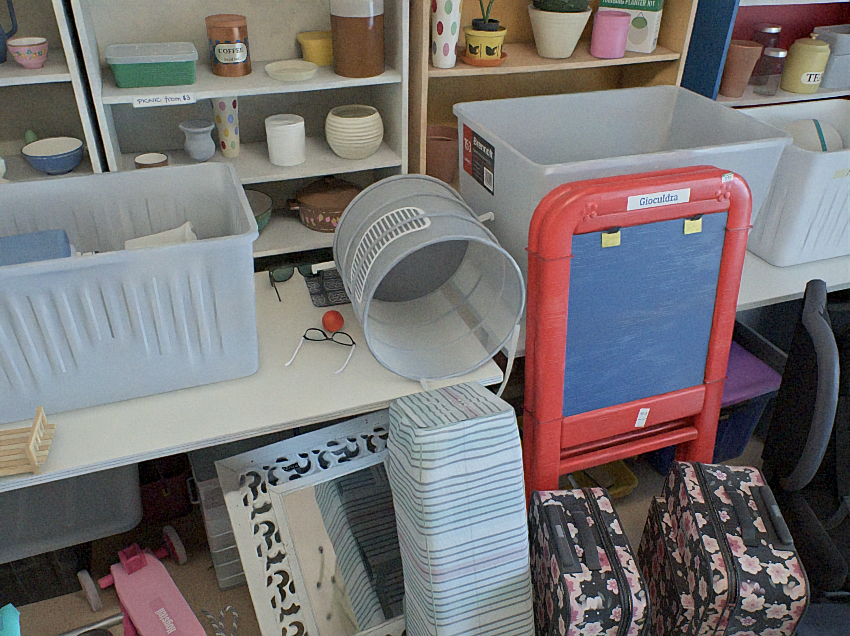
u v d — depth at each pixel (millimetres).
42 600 1984
